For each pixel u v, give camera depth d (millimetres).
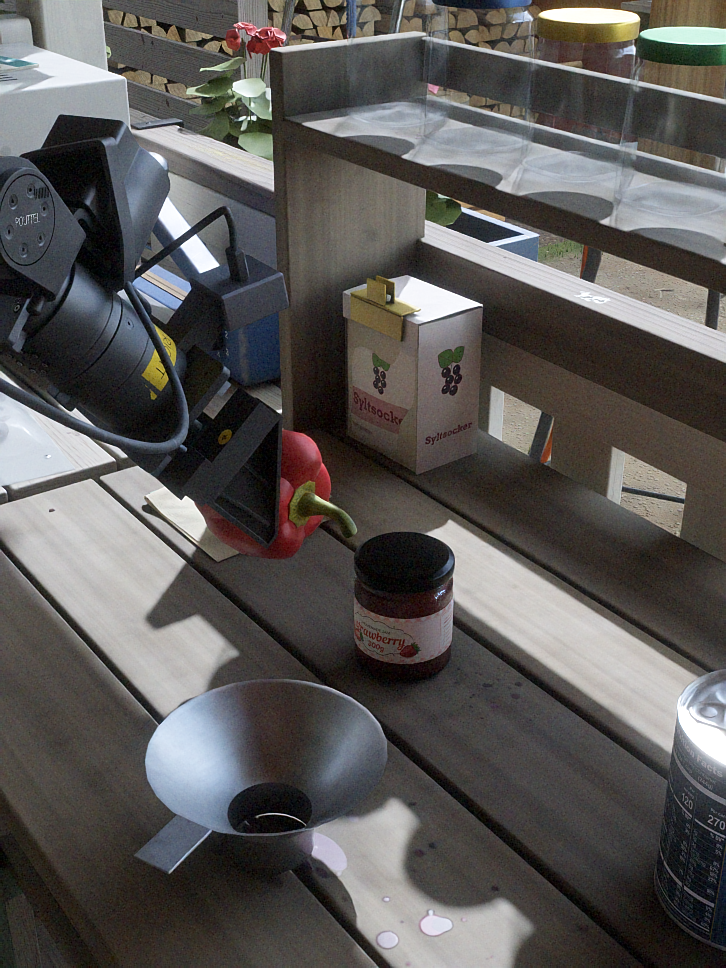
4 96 1381
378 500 1065
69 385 701
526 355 1117
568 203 814
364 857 706
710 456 974
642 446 1031
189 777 698
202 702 726
